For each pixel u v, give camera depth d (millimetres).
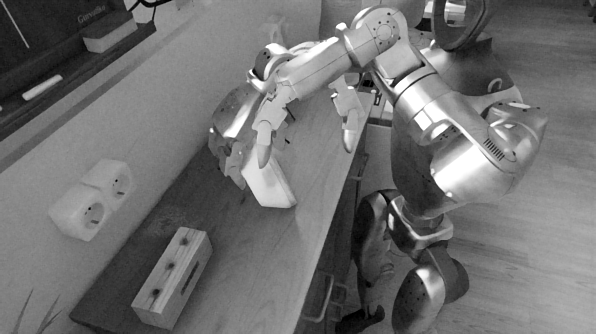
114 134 651
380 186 1354
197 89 868
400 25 407
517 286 1544
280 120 415
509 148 380
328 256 873
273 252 690
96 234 657
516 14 3460
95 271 672
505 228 1752
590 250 1655
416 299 832
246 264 674
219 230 731
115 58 562
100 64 539
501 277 1574
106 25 556
